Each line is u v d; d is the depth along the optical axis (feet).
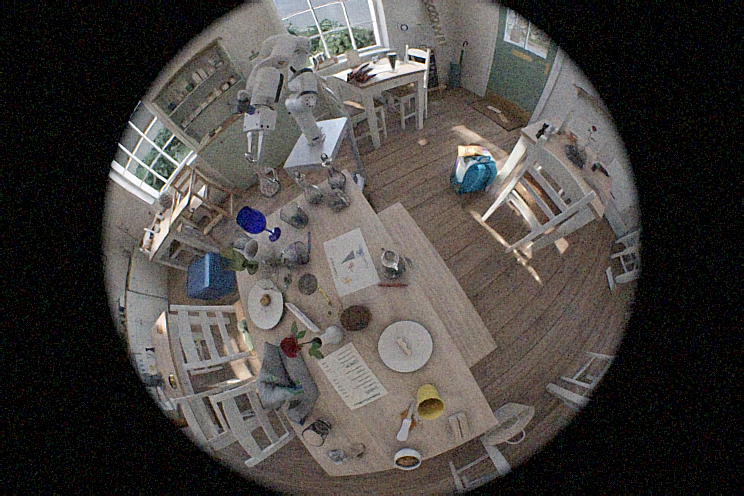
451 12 3.093
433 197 4.727
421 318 1.569
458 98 6.441
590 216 1.581
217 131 3.867
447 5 2.727
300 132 5.768
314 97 2.041
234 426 1.017
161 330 2.081
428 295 2.513
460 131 5.525
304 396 1.308
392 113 6.530
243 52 2.649
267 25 2.211
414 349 1.454
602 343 1.827
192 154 4.549
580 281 2.908
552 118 2.214
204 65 2.132
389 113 6.561
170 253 4.440
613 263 2.511
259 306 1.879
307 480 1.983
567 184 1.485
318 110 6.216
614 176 2.060
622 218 2.219
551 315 2.927
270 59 1.097
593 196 1.093
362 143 6.041
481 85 5.793
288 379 1.455
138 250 4.438
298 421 1.143
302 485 1.816
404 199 4.860
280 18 2.278
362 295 1.751
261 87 1.038
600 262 2.778
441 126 5.760
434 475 1.805
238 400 3.416
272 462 2.313
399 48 4.780
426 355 1.397
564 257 3.307
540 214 2.533
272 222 2.320
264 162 5.972
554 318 2.870
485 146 5.093
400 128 6.038
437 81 5.812
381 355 1.465
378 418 1.244
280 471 2.117
